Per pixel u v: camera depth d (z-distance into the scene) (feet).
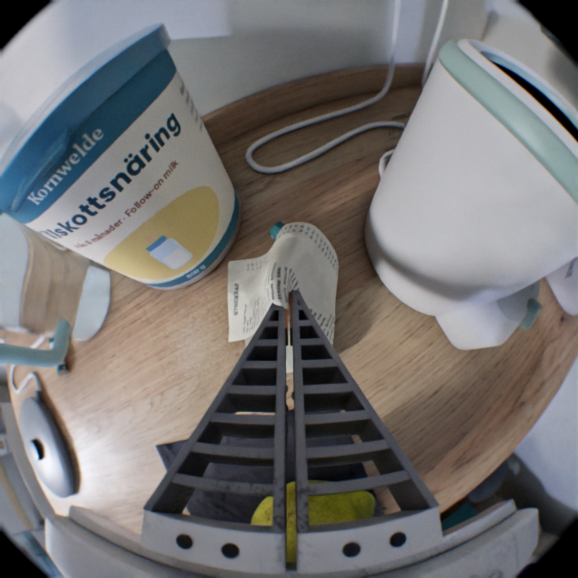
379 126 0.684
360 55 0.597
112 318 0.621
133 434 0.520
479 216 0.208
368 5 0.361
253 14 0.351
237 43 0.435
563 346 0.405
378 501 0.403
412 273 0.402
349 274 0.568
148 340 0.587
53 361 0.335
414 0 0.310
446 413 0.447
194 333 0.577
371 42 0.537
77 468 0.493
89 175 0.205
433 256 0.325
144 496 0.461
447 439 0.427
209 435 0.208
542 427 1.156
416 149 0.261
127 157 0.233
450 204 0.240
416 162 0.270
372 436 0.203
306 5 0.352
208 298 0.596
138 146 0.236
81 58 0.228
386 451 0.179
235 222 0.597
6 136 0.222
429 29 0.456
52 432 0.496
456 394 0.456
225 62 0.486
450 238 0.272
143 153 0.250
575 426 0.676
